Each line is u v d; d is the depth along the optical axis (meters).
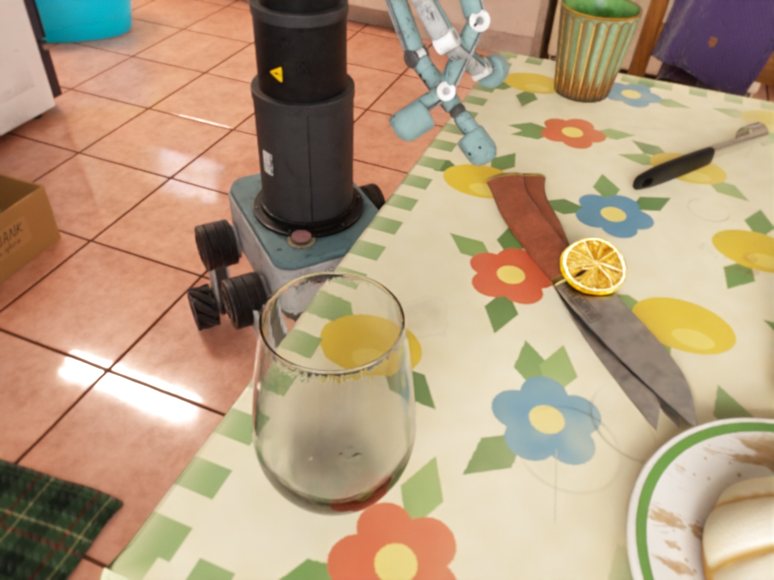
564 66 0.737
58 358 1.416
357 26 2.990
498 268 0.519
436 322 0.470
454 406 0.413
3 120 2.051
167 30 2.856
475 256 0.529
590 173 0.635
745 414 0.418
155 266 1.660
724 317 0.487
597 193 0.608
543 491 0.370
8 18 1.970
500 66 0.493
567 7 0.700
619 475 0.380
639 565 0.321
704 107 0.757
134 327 1.495
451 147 0.662
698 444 0.378
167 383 1.376
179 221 1.808
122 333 1.480
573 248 0.491
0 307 1.526
